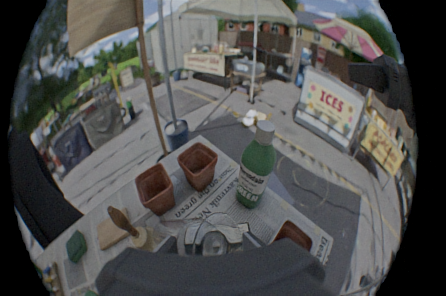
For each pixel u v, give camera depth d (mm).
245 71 2391
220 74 2772
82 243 179
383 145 584
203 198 349
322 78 1280
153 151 1588
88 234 223
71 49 272
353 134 1105
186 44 4633
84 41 322
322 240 213
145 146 1665
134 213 306
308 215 891
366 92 1720
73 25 203
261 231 272
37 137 728
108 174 1301
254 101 2416
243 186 288
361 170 1060
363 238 453
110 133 1774
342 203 854
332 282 379
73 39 252
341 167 1194
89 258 171
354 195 853
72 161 1281
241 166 271
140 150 1610
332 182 1072
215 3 3012
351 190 914
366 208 653
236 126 1909
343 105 1138
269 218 293
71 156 1248
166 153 1071
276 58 4134
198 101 2607
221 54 2503
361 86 1839
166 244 84
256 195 277
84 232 221
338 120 1284
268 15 3356
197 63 3191
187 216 311
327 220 797
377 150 710
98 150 1648
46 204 217
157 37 3751
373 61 51
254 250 50
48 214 208
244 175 270
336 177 1105
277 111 2257
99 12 300
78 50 315
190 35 4538
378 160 753
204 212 319
